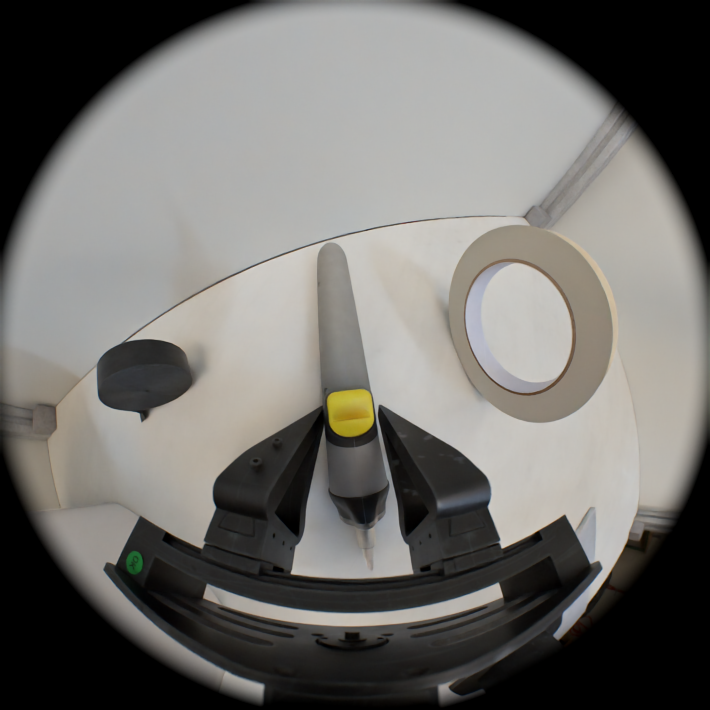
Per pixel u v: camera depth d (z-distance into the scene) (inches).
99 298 3.03
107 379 2.20
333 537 4.02
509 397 4.00
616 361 6.93
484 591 3.16
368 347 5.70
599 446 5.04
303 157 3.56
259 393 5.07
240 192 3.69
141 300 4.40
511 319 6.52
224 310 5.73
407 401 5.31
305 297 6.04
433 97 2.41
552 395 2.75
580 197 5.95
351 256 6.68
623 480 4.19
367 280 6.40
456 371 5.68
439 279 6.70
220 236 4.55
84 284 2.31
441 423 5.18
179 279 4.88
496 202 7.73
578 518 3.86
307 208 5.21
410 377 5.52
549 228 9.76
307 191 4.63
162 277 4.36
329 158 3.85
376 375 5.47
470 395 5.48
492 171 5.49
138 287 3.96
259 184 3.76
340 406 3.71
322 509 4.27
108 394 2.44
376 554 3.89
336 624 2.76
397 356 5.68
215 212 3.80
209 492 4.04
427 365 5.66
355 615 2.97
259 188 3.87
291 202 4.75
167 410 4.59
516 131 3.28
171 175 2.23
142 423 4.30
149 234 3.02
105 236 2.06
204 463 4.29
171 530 3.30
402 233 7.32
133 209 2.19
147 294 4.41
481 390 5.04
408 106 2.70
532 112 2.19
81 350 3.45
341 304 4.77
